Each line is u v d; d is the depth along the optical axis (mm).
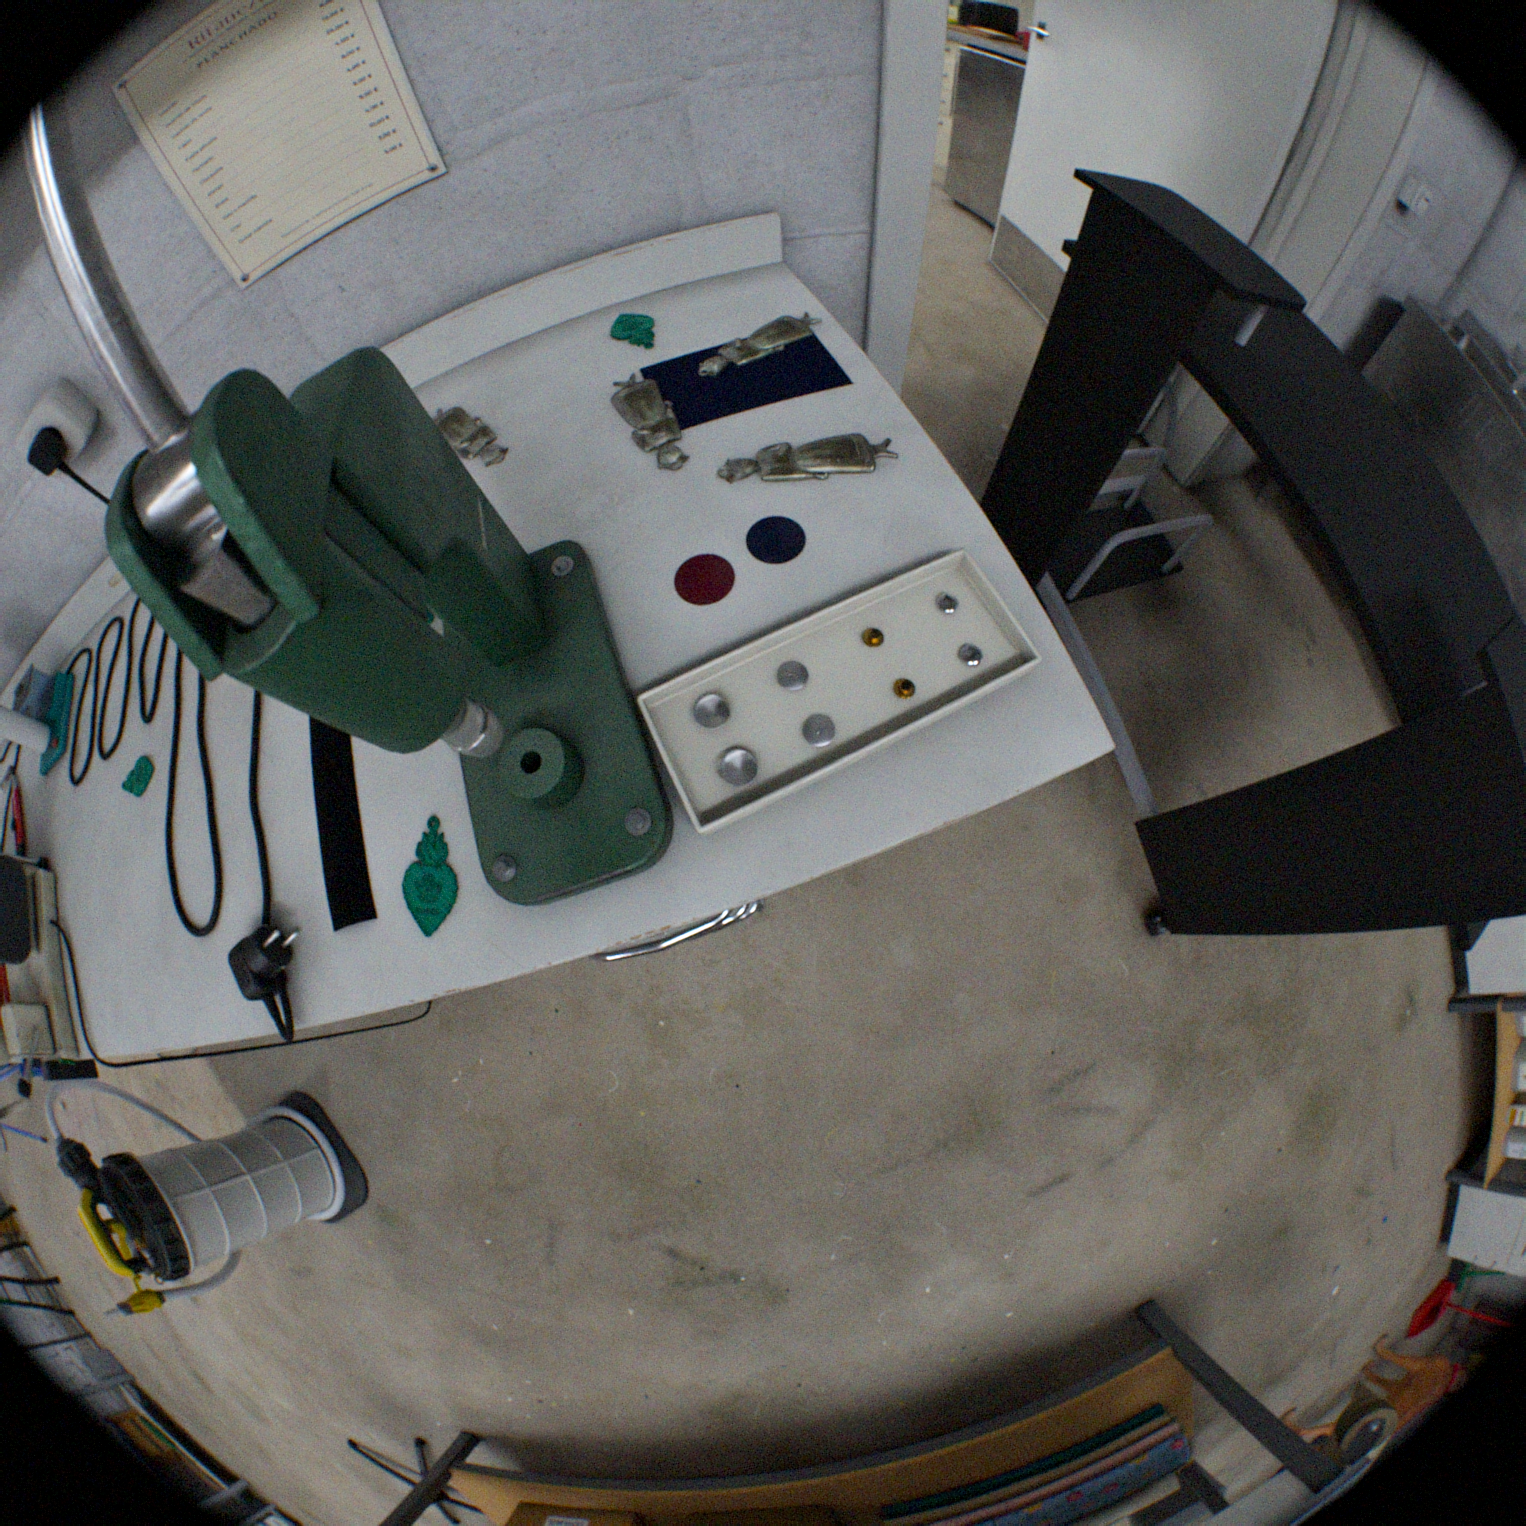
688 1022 1027
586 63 238
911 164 399
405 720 169
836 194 436
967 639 352
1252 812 655
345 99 174
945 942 1040
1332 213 414
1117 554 1182
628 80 266
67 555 355
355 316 381
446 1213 905
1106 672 1172
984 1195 878
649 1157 948
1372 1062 809
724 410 424
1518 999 497
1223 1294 675
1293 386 495
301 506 112
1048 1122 913
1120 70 578
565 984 1059
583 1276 860
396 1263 851
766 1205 906
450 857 335
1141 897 1029
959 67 1164
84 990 310
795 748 339
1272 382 495
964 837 1095
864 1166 921
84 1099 915
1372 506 434
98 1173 334
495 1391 722
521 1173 940
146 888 341
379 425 172
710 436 417
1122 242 486
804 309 464
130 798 369
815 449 398
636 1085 994
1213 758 1097
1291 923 590
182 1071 991
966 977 1018
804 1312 817
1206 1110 869
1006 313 1557
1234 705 1127
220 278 255
